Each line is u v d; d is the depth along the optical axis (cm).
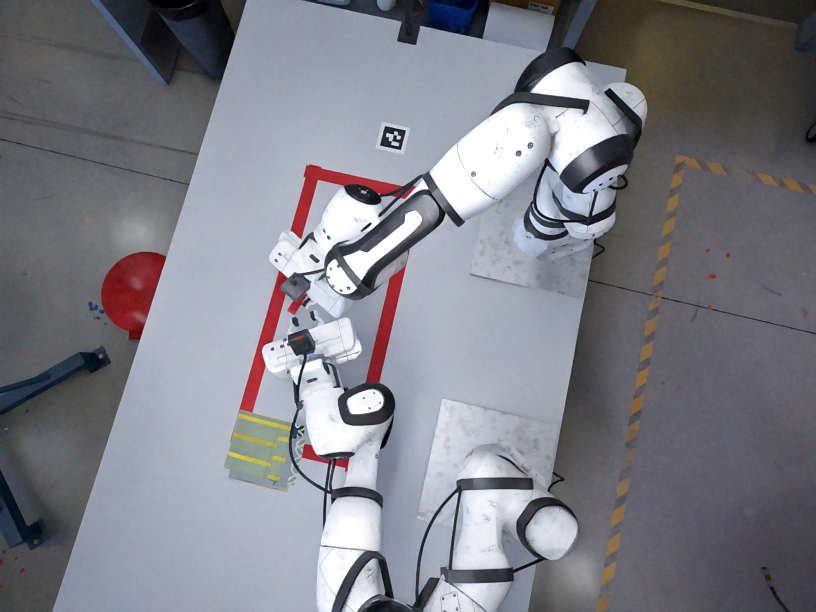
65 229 220.7
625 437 208.3
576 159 64.8
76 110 229.2
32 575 199.2
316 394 90.3
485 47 142.6
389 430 100.3
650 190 224.7
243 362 128.7
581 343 214.1
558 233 117.7
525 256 131.9
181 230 134.0
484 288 132.0
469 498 86.7
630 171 226.1
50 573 199.3
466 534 84.7
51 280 217.2
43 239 220.0
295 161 137.1
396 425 126.5
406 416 126.9
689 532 202.7
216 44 209.0
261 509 123.3
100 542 122.0
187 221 134.4
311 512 123.2
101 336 213.6
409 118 139.2
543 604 198.4
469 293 131.8
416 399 127.5
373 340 129.8
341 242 80.1
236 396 127.4
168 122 228.6
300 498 123.7
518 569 89.2
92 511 123.1
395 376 128.4
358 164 137.1
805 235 221.8
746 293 217.8
